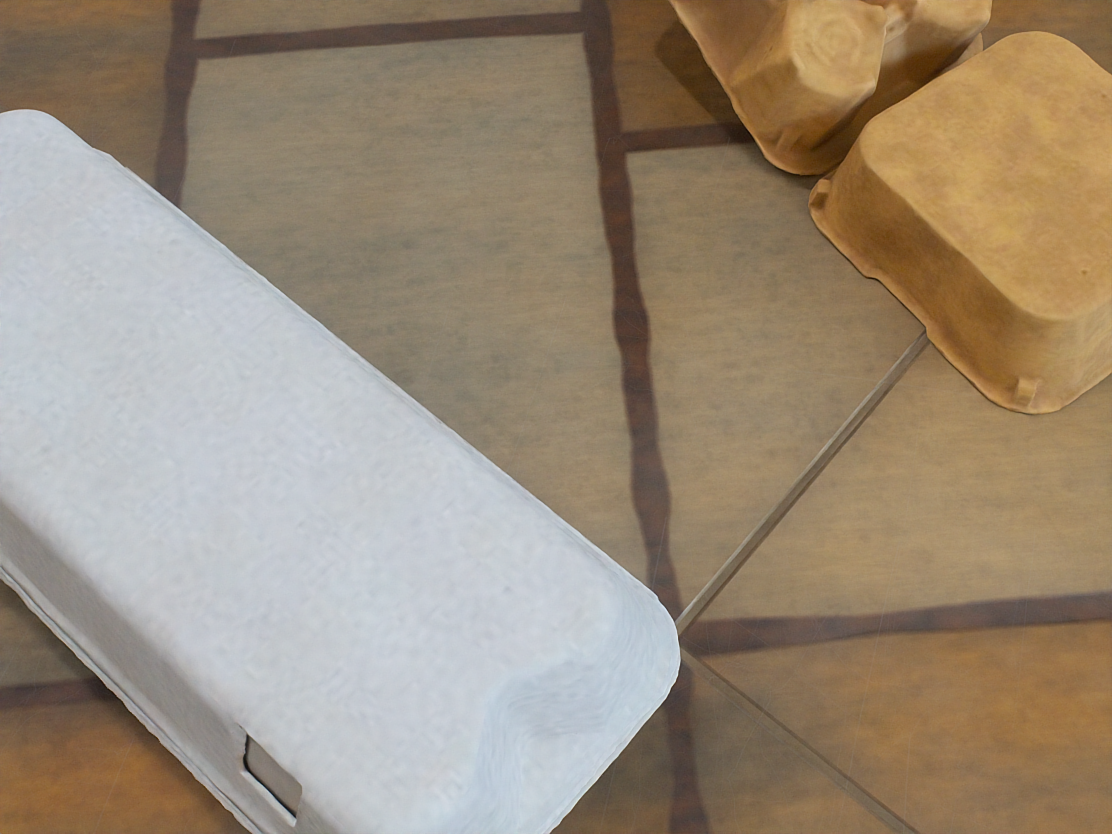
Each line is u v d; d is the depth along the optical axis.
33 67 0.475
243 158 0.453
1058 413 0.402
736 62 0.438
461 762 0.273
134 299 0.329
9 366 0.320
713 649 0.366
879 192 0.404
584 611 0.289
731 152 0.453
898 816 0.344
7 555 0.329
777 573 0.377
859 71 0.417
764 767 0.350
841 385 0.407
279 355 0.321
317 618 0.288
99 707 0.359
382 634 0.286
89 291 0.330
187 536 0.297
